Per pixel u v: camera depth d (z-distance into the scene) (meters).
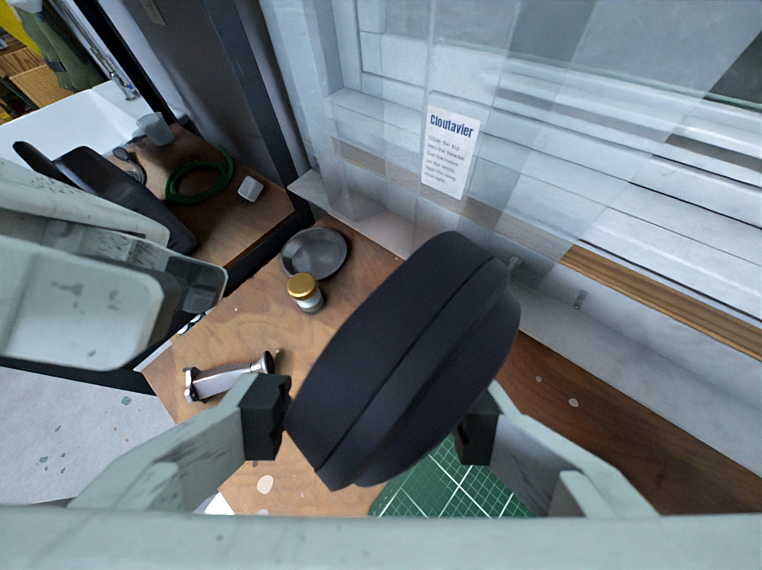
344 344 0.056
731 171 0.208
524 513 0.300
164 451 0.054
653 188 0.246
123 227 0.110
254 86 0.361
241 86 0.349
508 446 0.069
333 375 0.056
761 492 0.295
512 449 0.068
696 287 0.212
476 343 0.059
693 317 0.233
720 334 0.224
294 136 0.510
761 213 0.210
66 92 1.278
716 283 0.201
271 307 0.470
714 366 0.239
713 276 0.199
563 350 0.279
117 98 0.913
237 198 0.576
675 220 0.228
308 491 0.327
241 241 0.507
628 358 0.270
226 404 0.069
